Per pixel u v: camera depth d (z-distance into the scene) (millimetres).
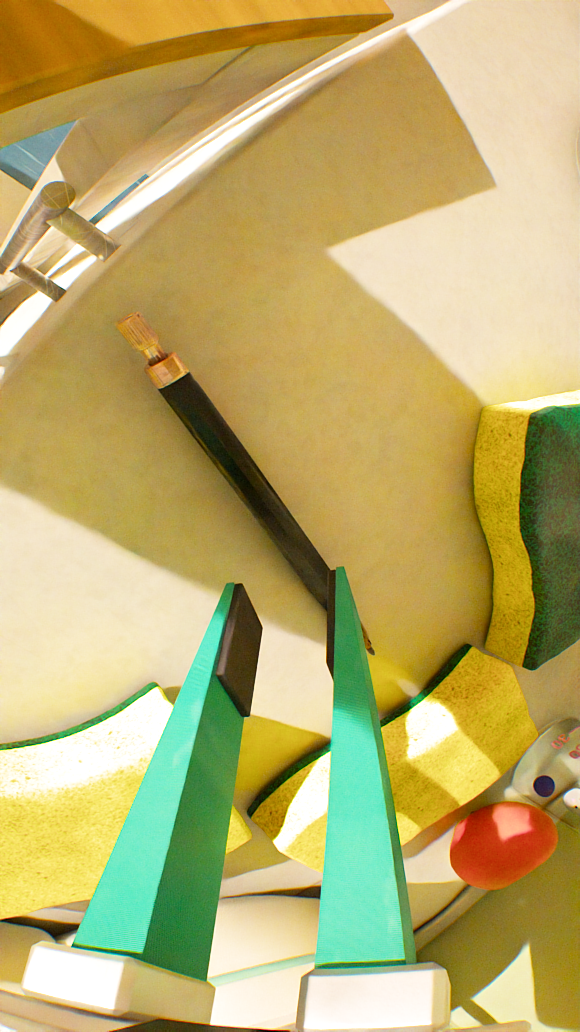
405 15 341
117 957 61
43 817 131
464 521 203
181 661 168
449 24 142
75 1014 55
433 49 143
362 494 179
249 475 149
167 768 98
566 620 209
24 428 131
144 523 151
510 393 197
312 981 53
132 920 69
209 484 156
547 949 299
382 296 163
